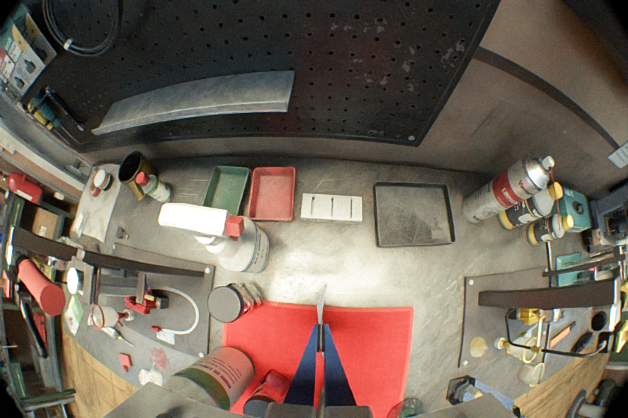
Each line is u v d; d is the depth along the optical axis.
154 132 0.361
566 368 0.662
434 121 0.296
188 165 0.465
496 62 0.178
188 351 0.315
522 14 0.097
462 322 0.327
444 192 0.415
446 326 0.328
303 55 0.218
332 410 0.055
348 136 0.366
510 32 0.128
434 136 0.359
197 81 0.246
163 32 0.163
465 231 0.392
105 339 0.309
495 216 0.399
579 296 0.106
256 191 0.424
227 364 0.244
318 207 0.397
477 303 0.330
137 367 0.295
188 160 0.470
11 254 0.084
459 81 0.230
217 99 0.228
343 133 0.360
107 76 0.200
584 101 0.137
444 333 0.323
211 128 0.359
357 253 0.387
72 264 0.120
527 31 0.113
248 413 0.195
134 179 0.380
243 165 0.458
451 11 0.129
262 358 0.320
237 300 0.254
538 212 0.275
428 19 0.147
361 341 0.327
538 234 0.332
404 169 0.444
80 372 0.813
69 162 1.501
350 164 0.450
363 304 0.355
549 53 0.118
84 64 0.158
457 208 0.410
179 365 0.309
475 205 0.359
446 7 0.127
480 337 0.303
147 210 0.428
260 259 0.339
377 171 0.443
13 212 0.538
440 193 0.419
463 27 0.141
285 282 0.373
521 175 0.230
